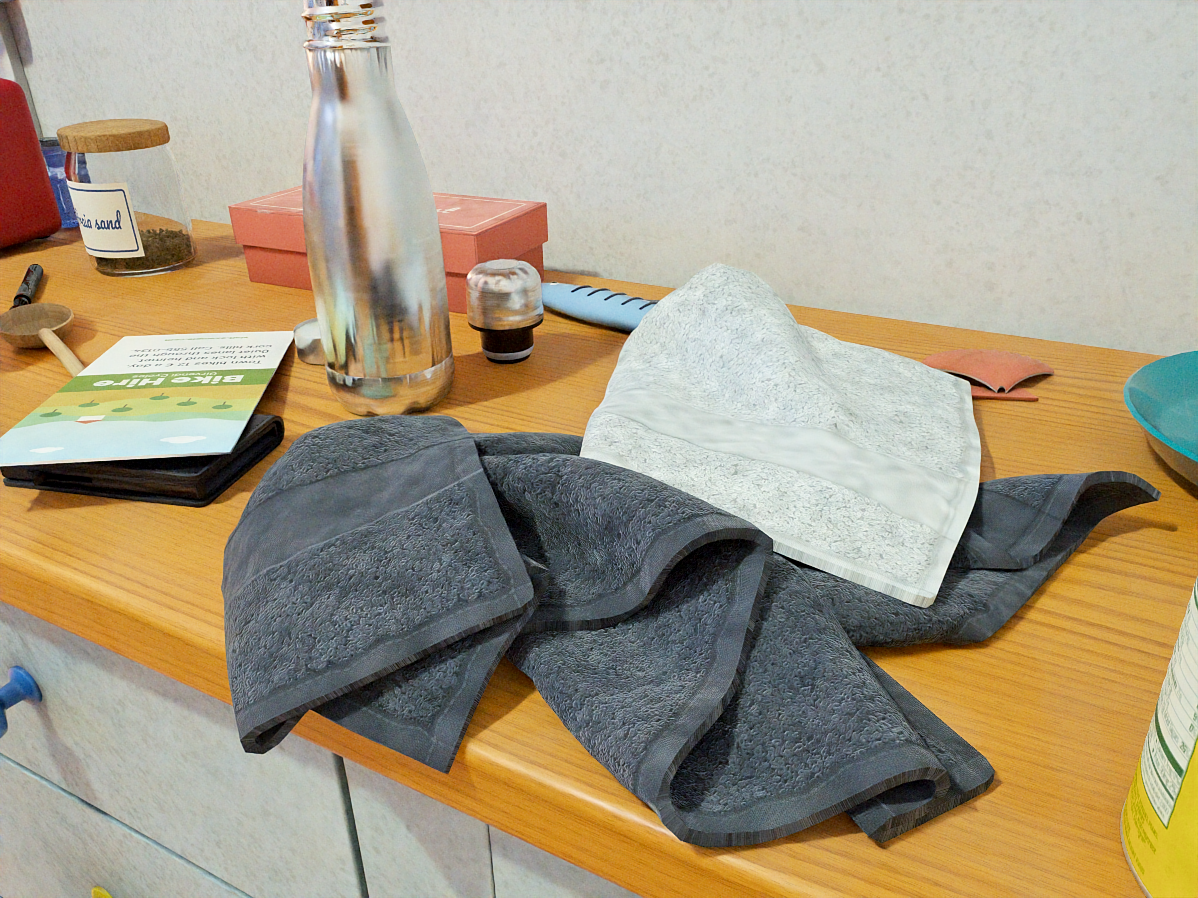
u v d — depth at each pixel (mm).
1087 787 256
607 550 305
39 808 529
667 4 598
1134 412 394
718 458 357
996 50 520
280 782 378
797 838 243
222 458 408
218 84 815
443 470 324
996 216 554
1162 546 357
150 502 405
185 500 401
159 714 407
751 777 252
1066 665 299
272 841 404
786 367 406
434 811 331
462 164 724
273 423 447
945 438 399
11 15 910
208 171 865
